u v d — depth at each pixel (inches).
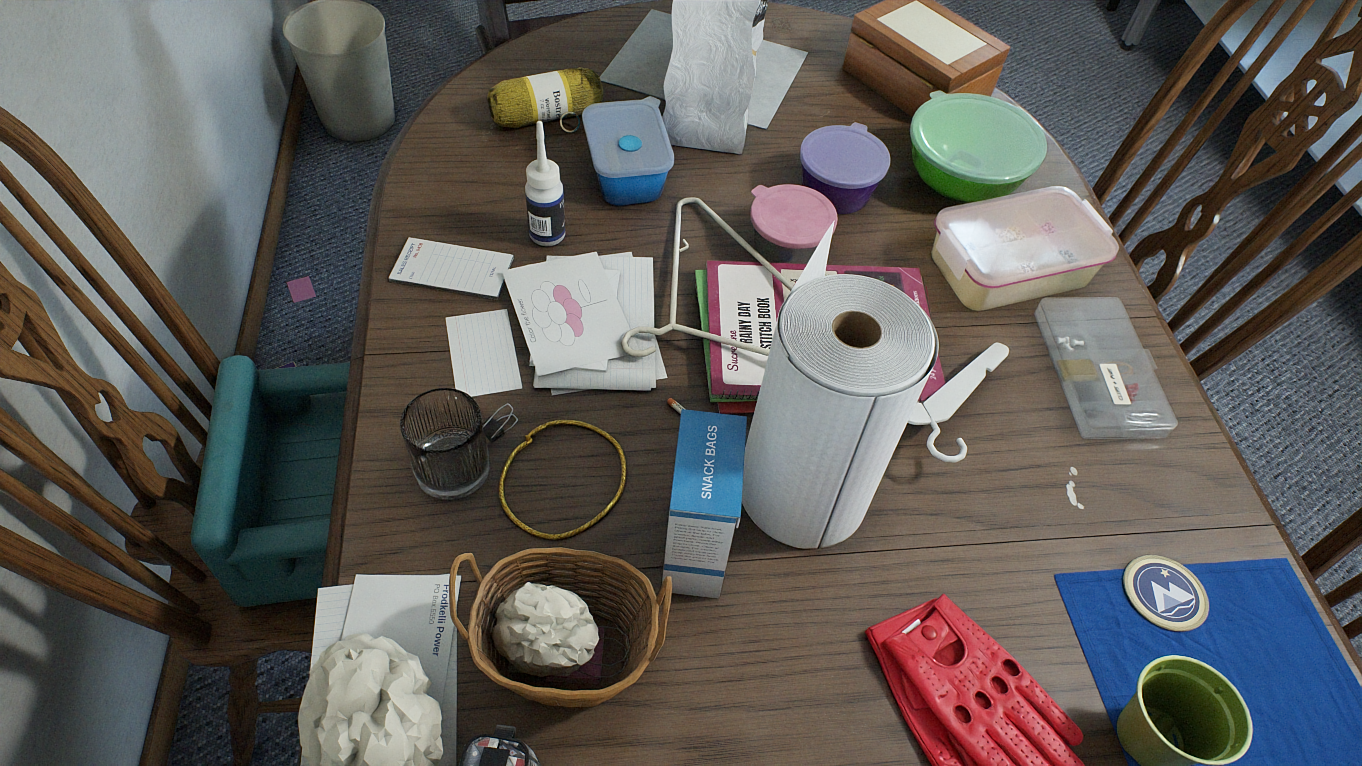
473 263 47.93
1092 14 121.19
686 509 32.62
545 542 38.95
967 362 46.14
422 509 39.57
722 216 51.50
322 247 89.14
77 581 39.38
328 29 96.58
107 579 41.19
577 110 54.90
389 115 98.87
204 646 47.71
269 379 50.58
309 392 50.93
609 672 35.64
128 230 60.13
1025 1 122.31
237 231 79.82
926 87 55.77
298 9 93.39
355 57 90.51
